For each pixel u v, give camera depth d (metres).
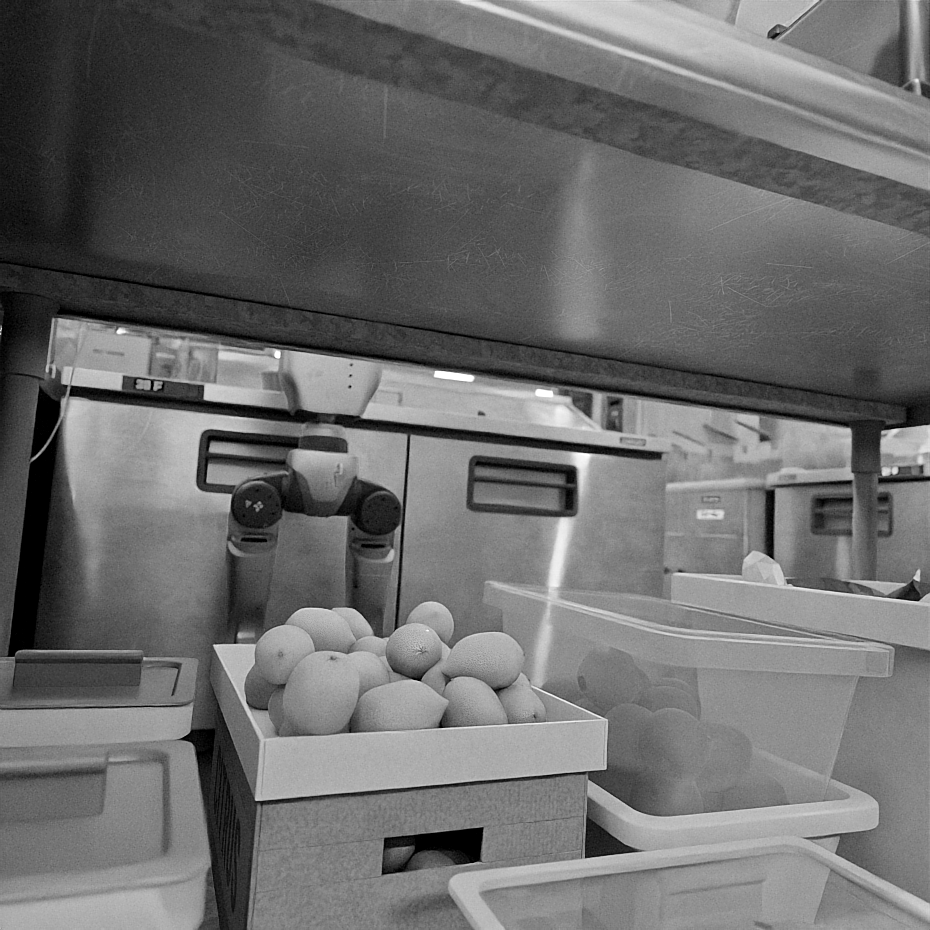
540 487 1.954
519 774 0.631
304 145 0.545
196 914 0.343
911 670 0.768
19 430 0.870
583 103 0.423
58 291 0.866
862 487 1.359
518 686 0.701
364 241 0.723
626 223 0.646
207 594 1.605
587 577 1.945
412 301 0.906
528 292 0.846
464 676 0.686
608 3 0.361
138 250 0.786
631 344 1.043
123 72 0.468
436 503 1.808
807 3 2.216
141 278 0.880
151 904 0.322
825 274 0.737
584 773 0.673
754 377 1.199
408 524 1.779
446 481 1.821
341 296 0.903
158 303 0.905
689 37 0.378
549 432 1.919
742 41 0.394
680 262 0.728
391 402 2.146
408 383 2.368
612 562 1.975
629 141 0.460
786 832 0.673
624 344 1.046
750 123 0.416
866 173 0.481
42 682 0.684
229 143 0.549
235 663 0.945
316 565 1.693
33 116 0.527
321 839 0.577
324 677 0.556
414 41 0.378
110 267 0.846
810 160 0.470
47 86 0.488
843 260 0.699
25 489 0.880
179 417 1.608
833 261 0.703
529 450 1.908
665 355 1.093
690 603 1.073
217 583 1.614
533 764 0.637
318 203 0.643
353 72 0.407
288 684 0.568
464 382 11.417
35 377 0.884
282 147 0.550
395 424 1.810
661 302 0.853
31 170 0.612
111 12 0.412
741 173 0.491
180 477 1.601
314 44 0.385
